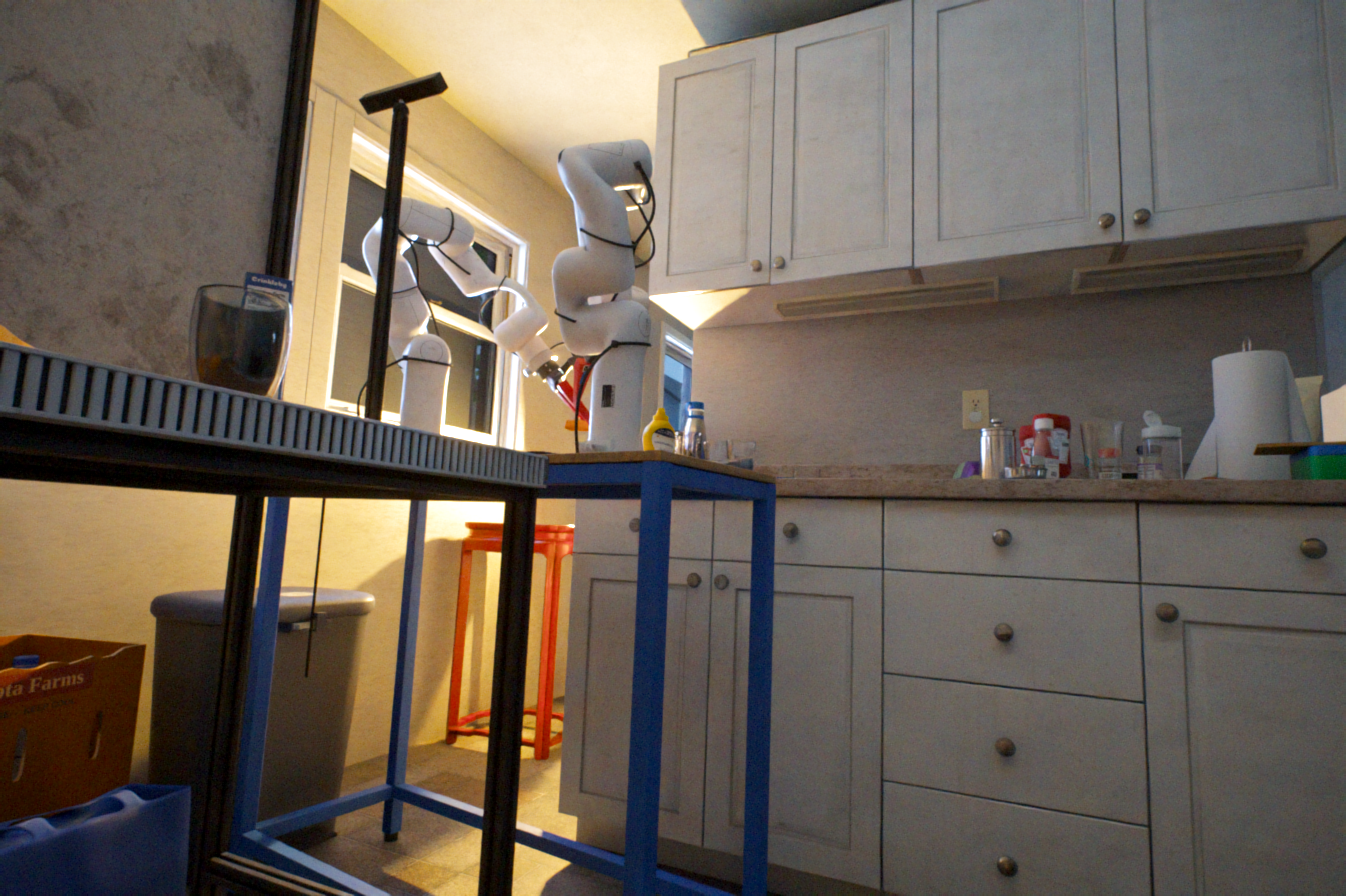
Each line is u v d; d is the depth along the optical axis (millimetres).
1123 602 1298
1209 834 1207
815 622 1527
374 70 2442
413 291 1606
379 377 1160
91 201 1076
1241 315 1814
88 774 1366
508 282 1722
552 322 3394
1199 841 1215
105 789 1399
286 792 1644
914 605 1447
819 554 1541
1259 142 1552
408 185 2697
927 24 1898
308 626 1662
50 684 1296
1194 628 1255
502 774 962
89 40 1076
